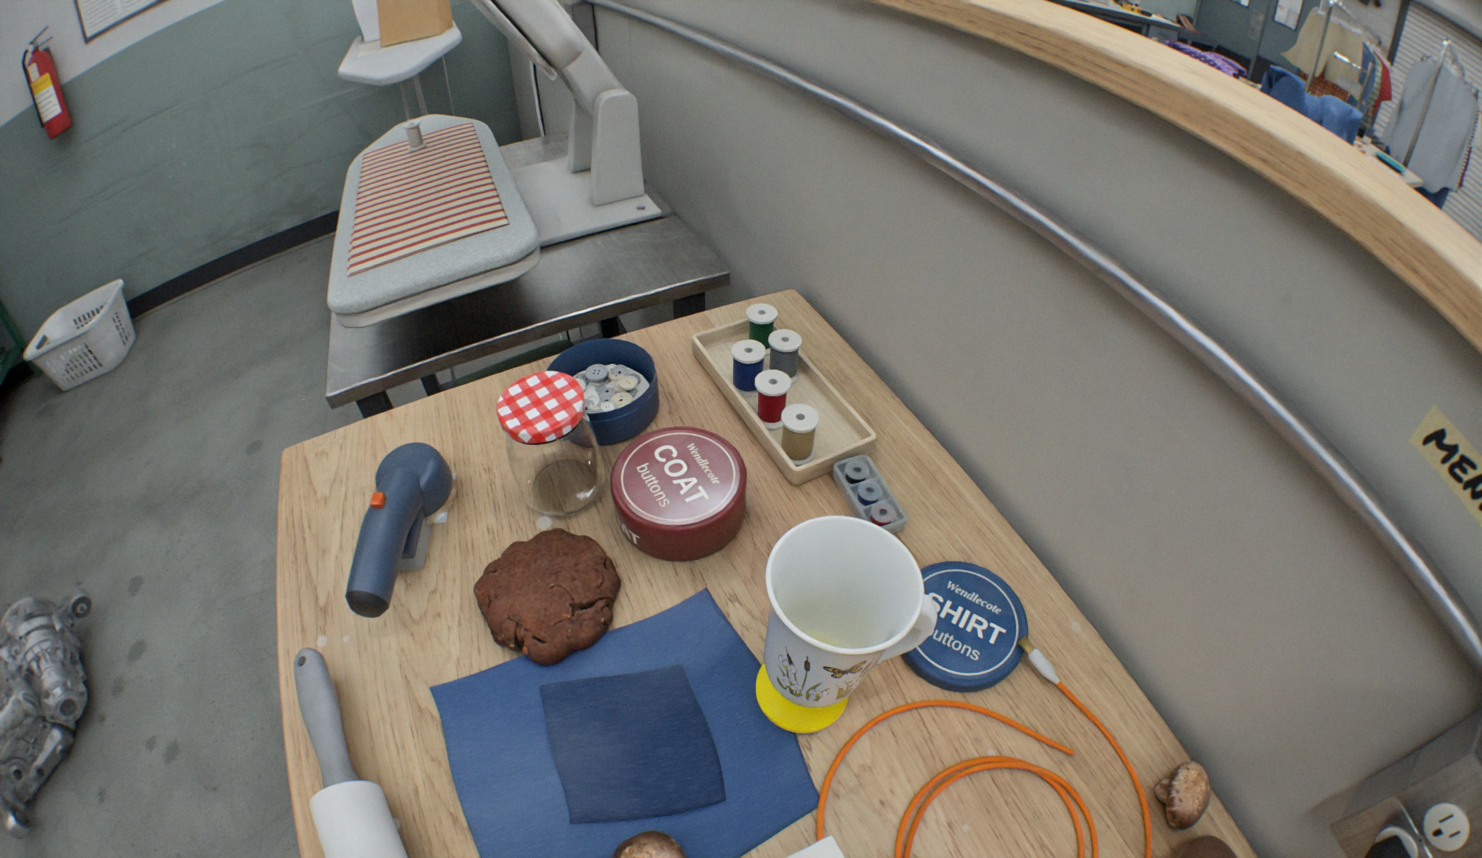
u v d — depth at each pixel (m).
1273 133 0.202
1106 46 0.274
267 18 1.753
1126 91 0.270
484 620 0.445
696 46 0.767
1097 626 0.444
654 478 0.484
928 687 0.409
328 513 0.510
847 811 0.353
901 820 0.347
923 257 0.519
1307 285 0.223
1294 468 0.257
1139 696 0.389
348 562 0.475
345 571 0.469
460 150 0.866
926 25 0.403
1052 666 0.402
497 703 0.400
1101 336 0.371
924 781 0.364
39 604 0.950
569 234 0.853
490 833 0.337
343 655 0.417
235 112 1.935
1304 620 0.262
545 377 0.478
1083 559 0.444
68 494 1.452
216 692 1.083
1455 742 0.144
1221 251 0.267
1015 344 0.452
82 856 0.726
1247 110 0.222
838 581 0.366
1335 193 0.183
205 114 1.861
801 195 0.670
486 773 0.364
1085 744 0.369
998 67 0.362
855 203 0.583
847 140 0.555
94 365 1.894
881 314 0.609
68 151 1.543
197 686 1.085
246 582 1.289
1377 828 0.171
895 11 0.425
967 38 0.374
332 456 0.557
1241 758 0.315
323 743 0.337
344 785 0.308
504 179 0.778
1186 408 0.322
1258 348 0.263
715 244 0.949
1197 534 0.334
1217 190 0.255
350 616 0.441
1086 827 0.329
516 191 0.749
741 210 0.823
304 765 0.354
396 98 2.282
